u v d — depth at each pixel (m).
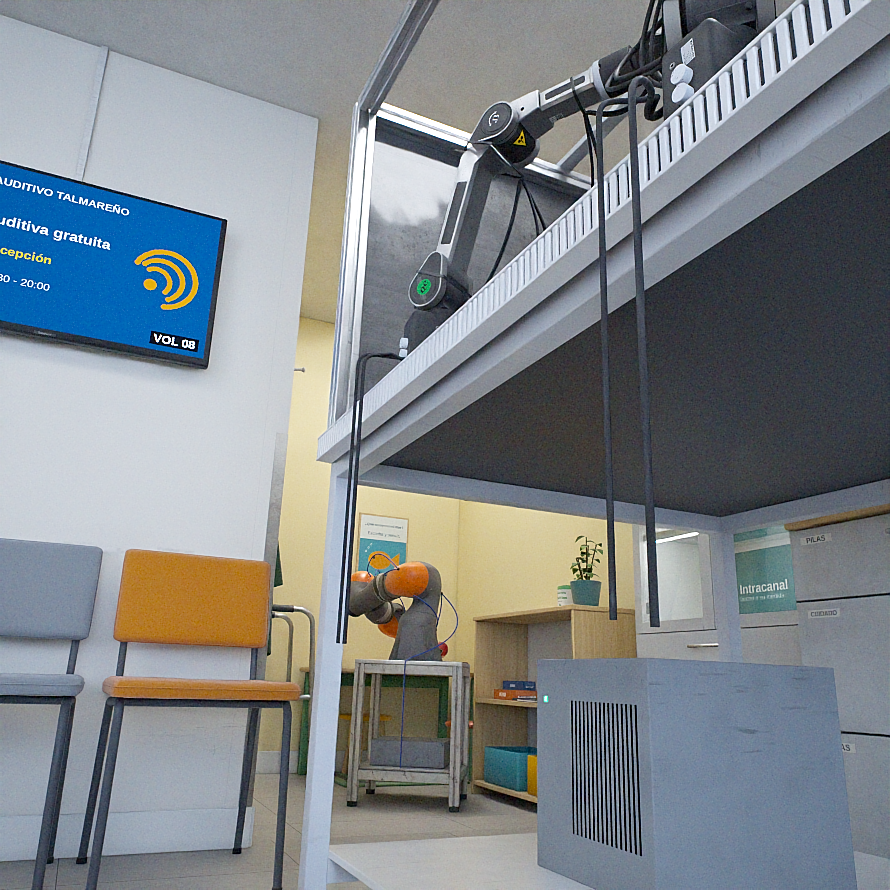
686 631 2.287
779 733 1.092
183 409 2.533
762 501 1.625
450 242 1.199
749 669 1.097
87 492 2.347
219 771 2.308
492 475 1.493
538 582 3.859
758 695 1.093
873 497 1.442
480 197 1.229
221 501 2.510
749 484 1.494
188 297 2.547
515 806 3.209
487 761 3.488
